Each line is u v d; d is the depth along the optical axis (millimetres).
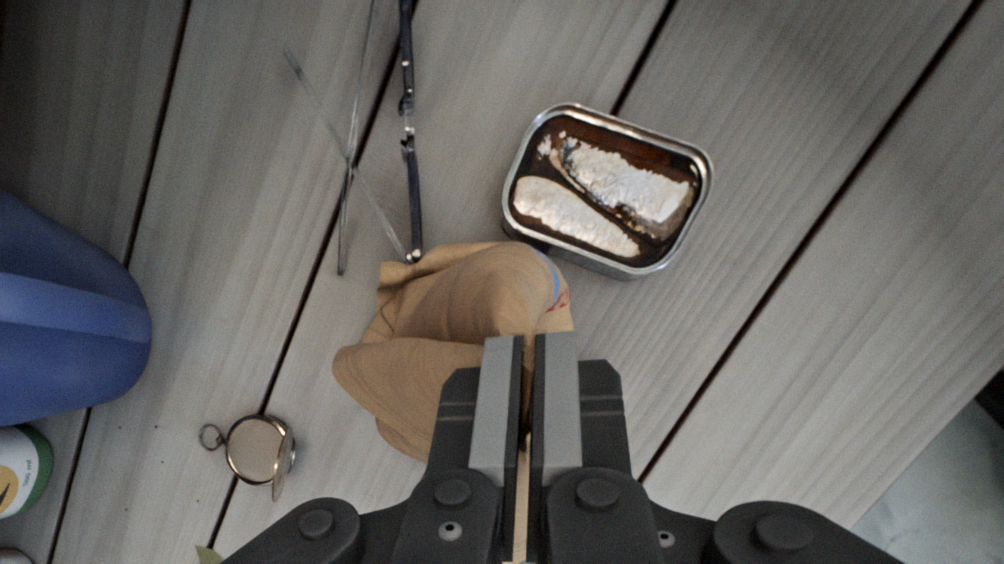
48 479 456
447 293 190
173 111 360
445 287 199
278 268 376
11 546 489
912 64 291
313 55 336
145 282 396
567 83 317
